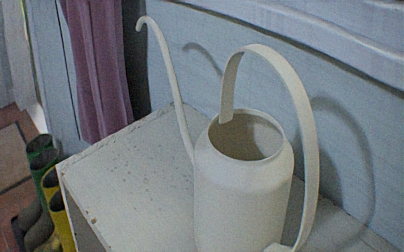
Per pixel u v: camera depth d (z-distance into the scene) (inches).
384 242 12.65
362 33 11.81
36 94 114.38
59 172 20.01
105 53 28.67
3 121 101.67
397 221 12.18
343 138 14.22
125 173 19.28
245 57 18.80
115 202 17.49
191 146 17.74
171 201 17.20
